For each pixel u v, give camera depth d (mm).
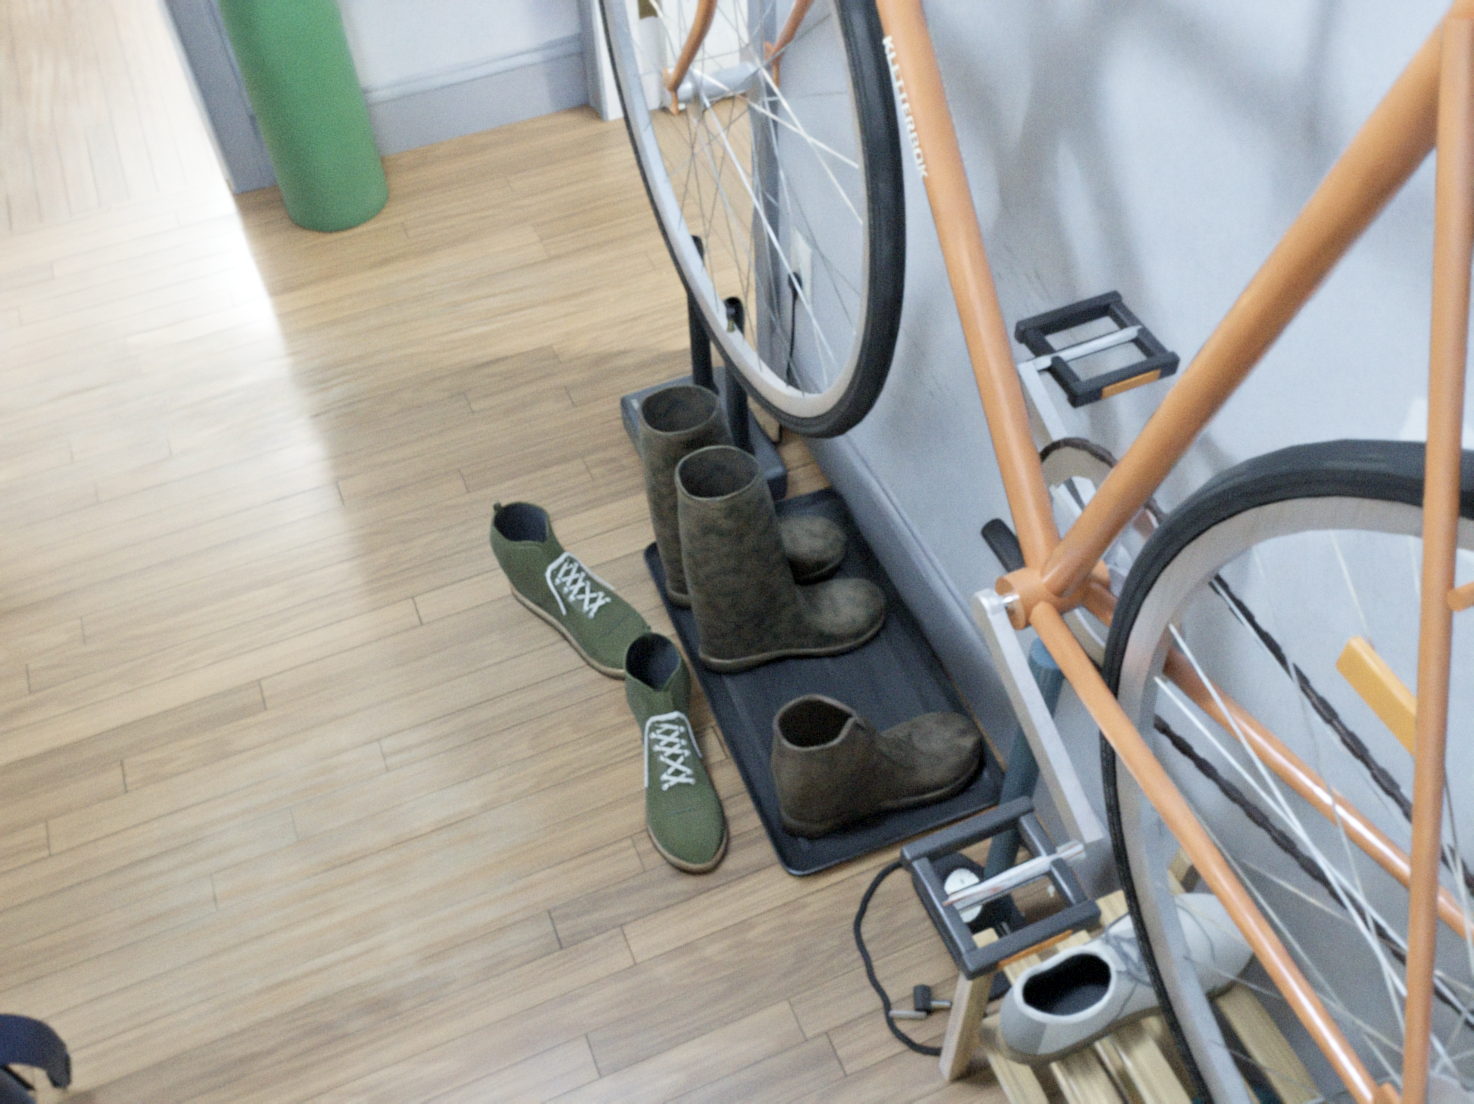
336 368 2449
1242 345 665
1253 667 1271
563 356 2450
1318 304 1029
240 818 1887
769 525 1774
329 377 2435
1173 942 965
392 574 2149
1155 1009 1330
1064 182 1306
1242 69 1024
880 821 1848
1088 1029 1285
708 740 1940
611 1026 1688
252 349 2488
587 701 1988
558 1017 1698
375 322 2524
